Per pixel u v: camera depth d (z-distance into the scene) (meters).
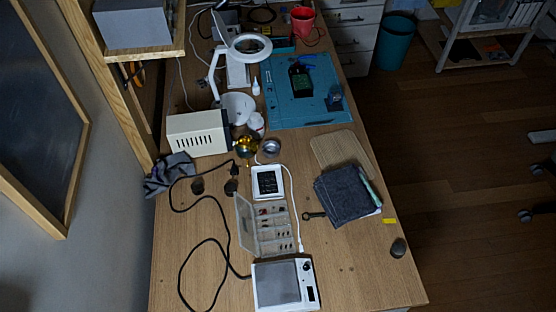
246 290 0.961
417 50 2.752
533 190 2.003
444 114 2.352
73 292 0.663
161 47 0.845
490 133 2.253
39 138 0.594
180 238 1.051
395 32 2.593
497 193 1.993
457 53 2.639
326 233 1.058
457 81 2.541
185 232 1.063
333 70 1.488
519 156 2.146
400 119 2.328
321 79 1.455
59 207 0.632
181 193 1.143
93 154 0.816
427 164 2.114
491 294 1.670
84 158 0.729
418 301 0.942
